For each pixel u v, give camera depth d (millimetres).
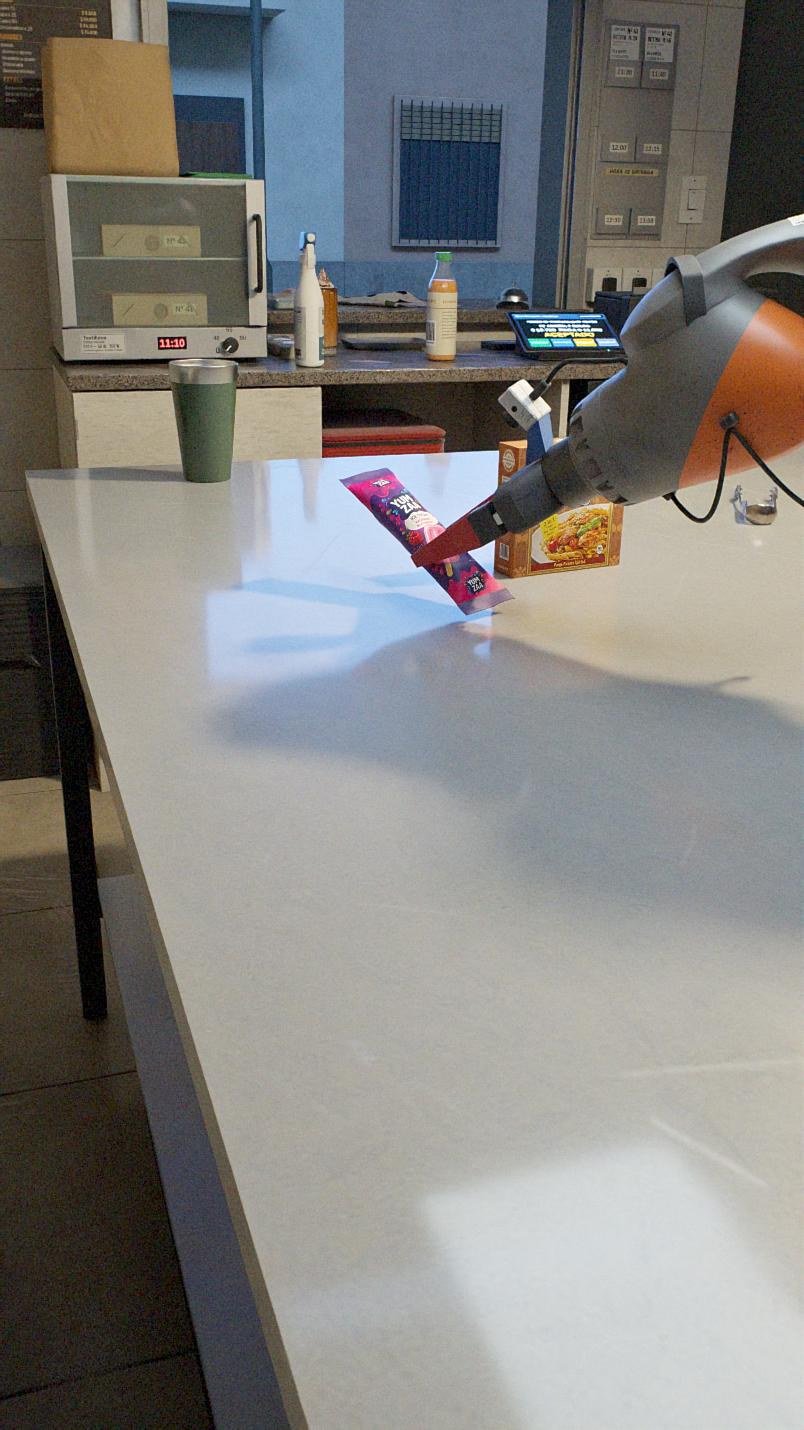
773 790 785
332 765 808
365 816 741
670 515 1513
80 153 2449
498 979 585
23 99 2710
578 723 883
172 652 1010
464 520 1066
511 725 878
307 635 1057
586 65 3032
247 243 2547
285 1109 497
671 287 928
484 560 1299
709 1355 393
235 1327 1165
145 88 2445
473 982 582
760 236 923
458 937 618
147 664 982
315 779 788
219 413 1611
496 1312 407
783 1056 535
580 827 732
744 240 927
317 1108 498
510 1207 450
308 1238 435
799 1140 486
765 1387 382
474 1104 502
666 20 3089
